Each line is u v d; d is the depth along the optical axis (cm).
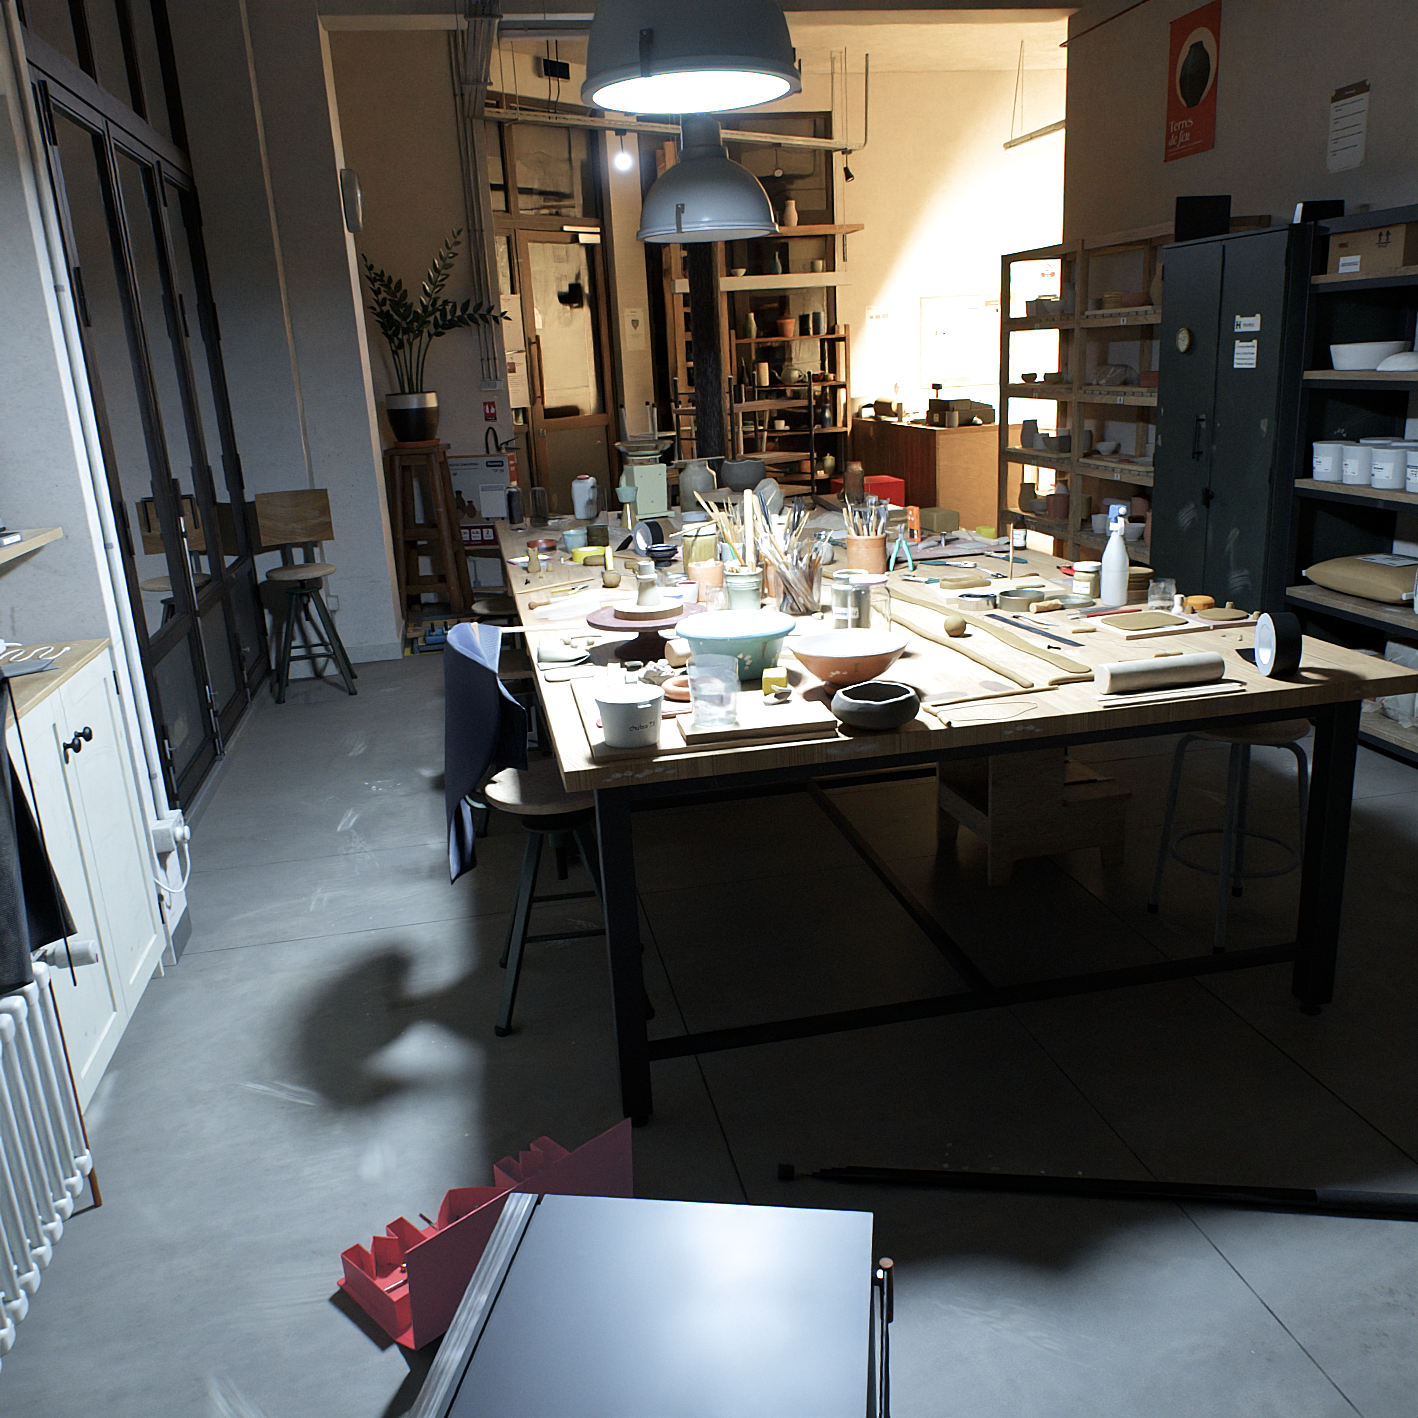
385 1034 287.1
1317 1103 242.6
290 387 591.4
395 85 720.5
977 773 374.5
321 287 602.3
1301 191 494.0
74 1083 225.6
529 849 285.0
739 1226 144.0
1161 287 544.2
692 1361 125.1
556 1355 126.9
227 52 549.2
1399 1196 211.0
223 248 569.8
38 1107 204.3
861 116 923.3
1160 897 333.6
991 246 968.3
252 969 322.2
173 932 326.8
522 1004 297.0
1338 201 446.4
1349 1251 203.8
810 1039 275.0
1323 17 471.8
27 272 277.1
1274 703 237.9
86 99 394.1
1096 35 630.3
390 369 761.7
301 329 605.6
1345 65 463.3
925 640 291.7
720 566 349.7
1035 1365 184.9
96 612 299.3
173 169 520.1
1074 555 632.0
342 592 643.2
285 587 615.8
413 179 735.7
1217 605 495.2
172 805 408.0
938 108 932.5
